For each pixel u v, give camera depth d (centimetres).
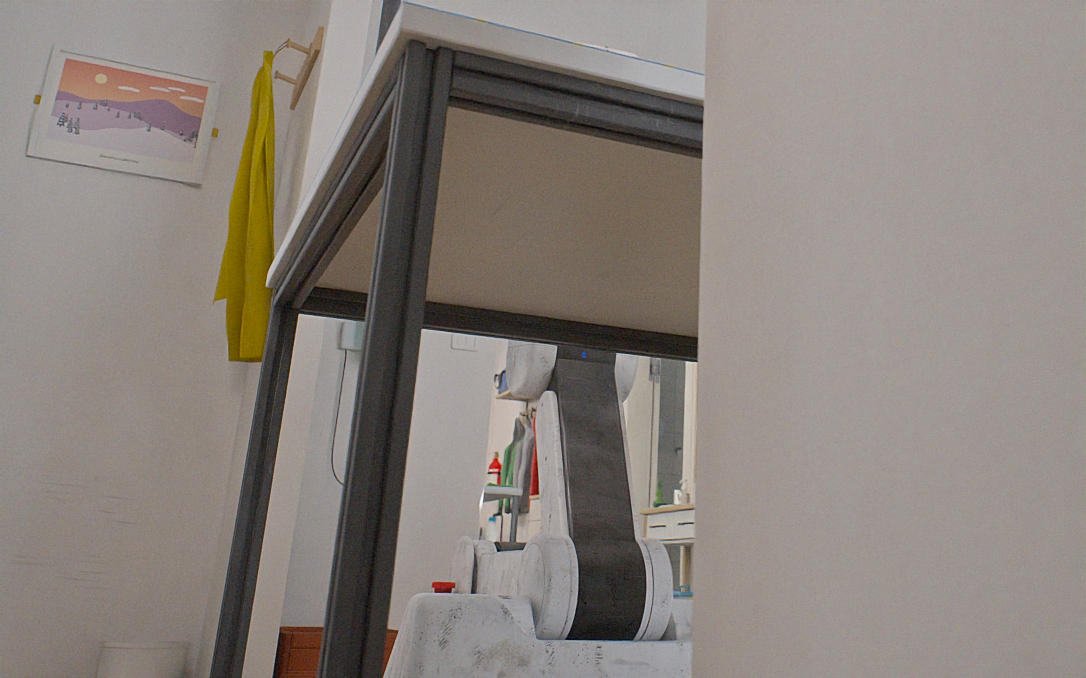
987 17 44.1
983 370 40.5
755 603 51.3
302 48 292.8
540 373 184.8
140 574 275.5
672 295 141.1
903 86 48.4
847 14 53.8
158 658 253.6
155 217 302.8
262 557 235.4
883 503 44.3
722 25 66.5
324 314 142.4
